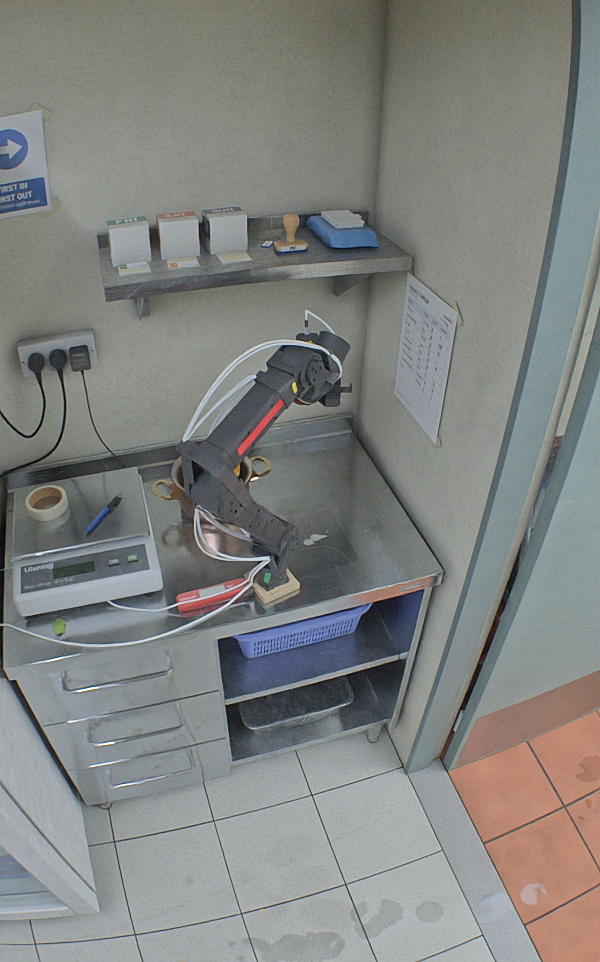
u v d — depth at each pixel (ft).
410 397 4.607
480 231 3.340
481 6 2.675
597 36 2.110
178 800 5.770
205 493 3.271
